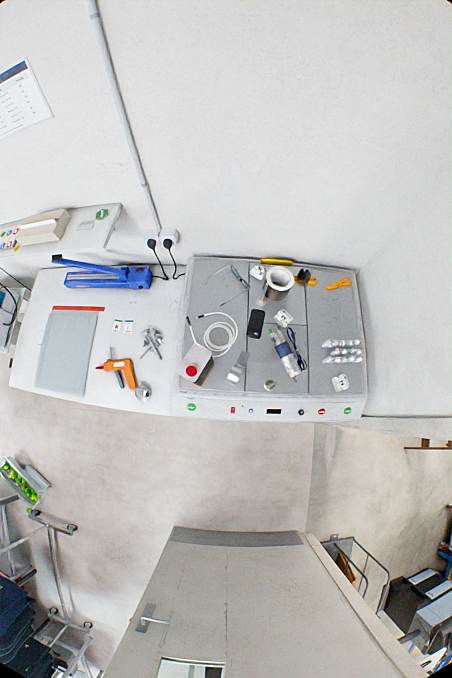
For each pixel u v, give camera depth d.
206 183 0.691
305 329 0.933
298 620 0.530
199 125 0.485
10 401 1.728
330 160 0.551
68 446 1.642
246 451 1.675
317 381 0.871
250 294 0.976
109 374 1.002
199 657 0.333
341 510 1.501
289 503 1.541
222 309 0.956
